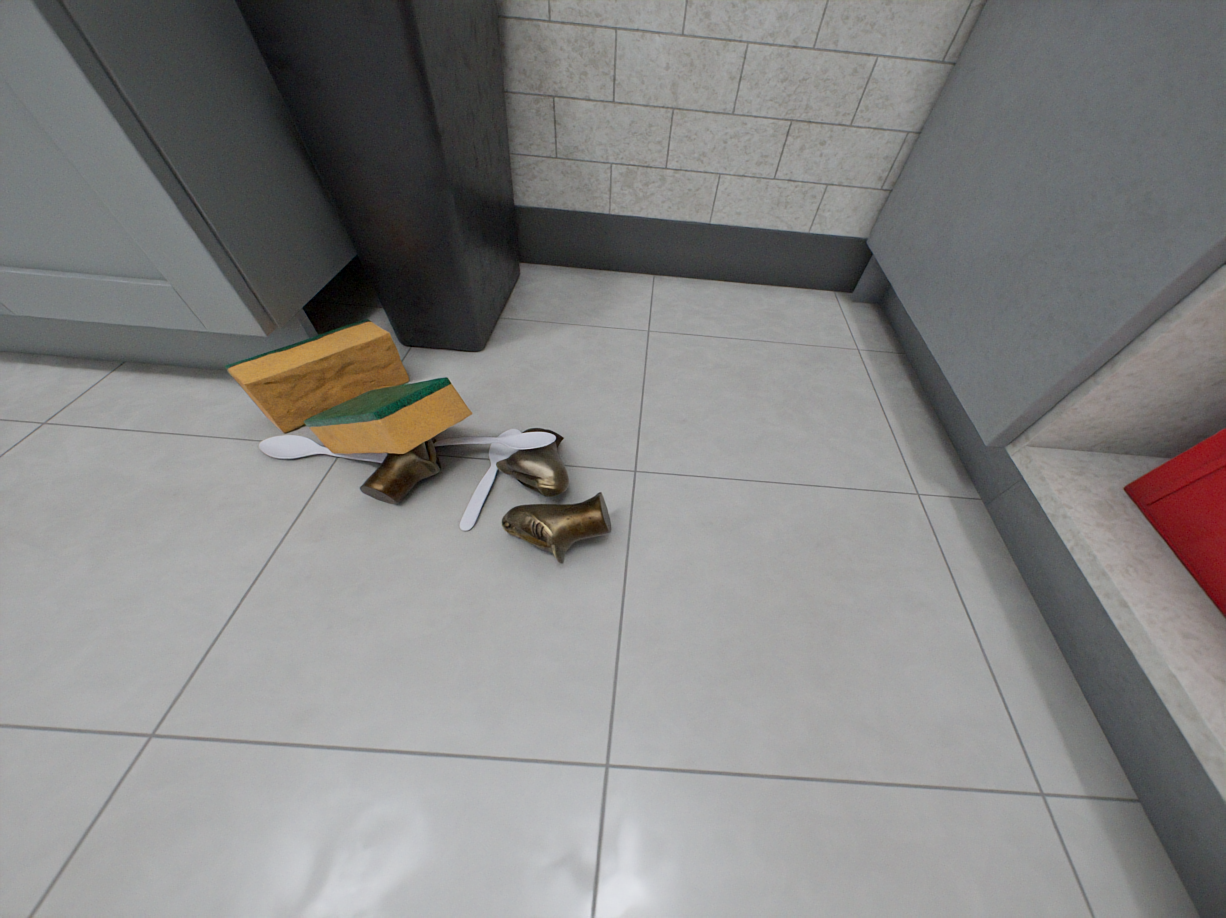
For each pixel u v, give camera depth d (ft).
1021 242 1.409
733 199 2.354
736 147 2.167
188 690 1.149
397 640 1.263
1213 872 0.990
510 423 1.834
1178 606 1.073
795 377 2.162
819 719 1.208
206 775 1.042
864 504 1.692
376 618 1.297
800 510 1.653
